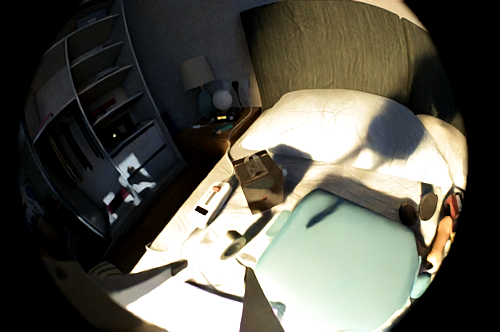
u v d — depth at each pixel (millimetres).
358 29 239
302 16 332
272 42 487
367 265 89
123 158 916
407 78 213
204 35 641
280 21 393
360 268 91
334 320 55
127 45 626
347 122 231
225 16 506
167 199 1140
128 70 827
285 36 439
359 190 224
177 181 1310
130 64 775
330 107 272
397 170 169
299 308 89
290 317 100
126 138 966
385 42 192
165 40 750
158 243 245
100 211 1000
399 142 157
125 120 958
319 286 99
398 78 253
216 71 809
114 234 785
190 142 781
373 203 188
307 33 382
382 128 187
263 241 215
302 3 282
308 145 277
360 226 135
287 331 80
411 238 69
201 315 115
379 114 204
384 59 251
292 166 335
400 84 261
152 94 1316
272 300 131
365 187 222
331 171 287
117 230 819
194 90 1009
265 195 231
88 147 880
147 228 913
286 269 131
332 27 304
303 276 117
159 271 72
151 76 1117
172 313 113
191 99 1094
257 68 621
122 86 1086
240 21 508
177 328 88
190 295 145
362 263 95
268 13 383
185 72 650
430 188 105
